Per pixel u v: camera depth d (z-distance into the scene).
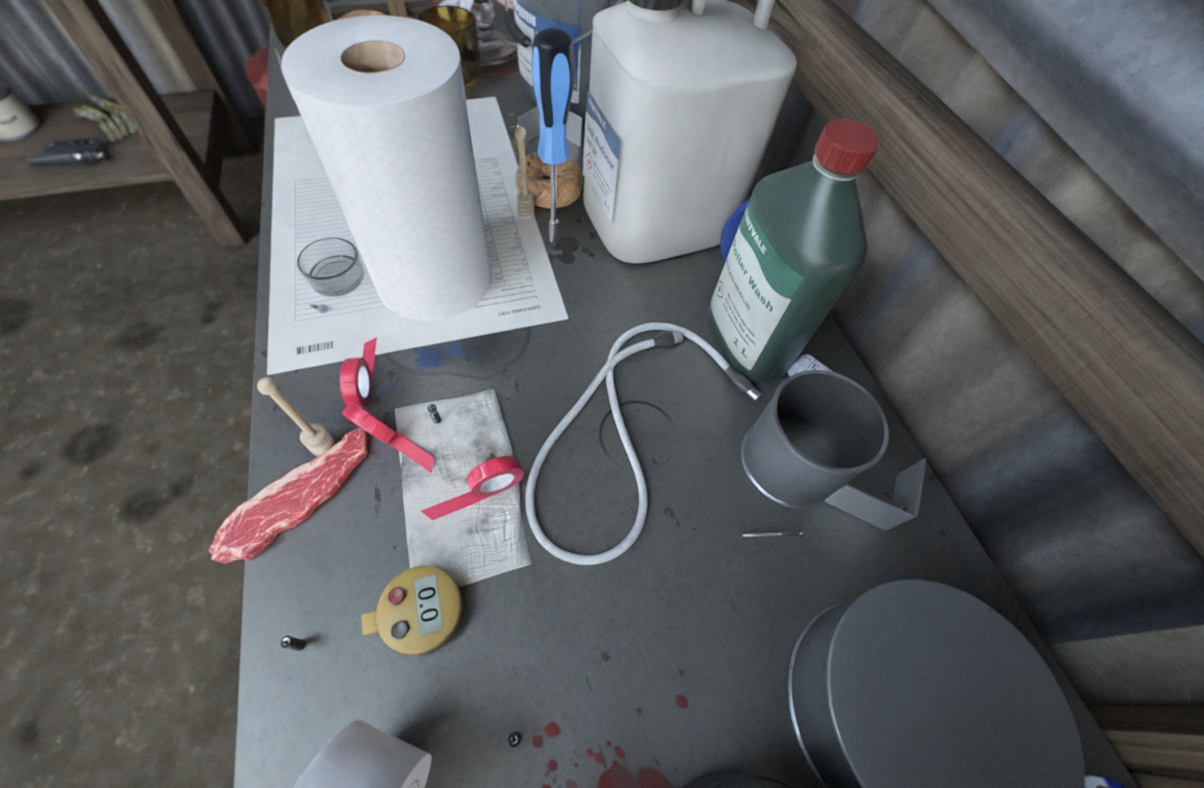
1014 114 0.446
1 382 1.352
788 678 0.395
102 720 1.001
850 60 0.530
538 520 0.447
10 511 1.188
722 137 0.494
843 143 0.357
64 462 1.254
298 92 0.359
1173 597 0.411
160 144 1.342
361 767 0.282
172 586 1.129
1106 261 0.387
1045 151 0.437
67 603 1.100
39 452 1.263
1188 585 0.403
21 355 1.396
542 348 0.541
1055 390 0.471
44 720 0.995
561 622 0.407
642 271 0.606
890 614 0.355
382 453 0.470
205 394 1.371
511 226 0.629
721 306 0.529
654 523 0.453
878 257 0.633
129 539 1.173
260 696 0.370
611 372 0.522
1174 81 0.331
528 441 0.485
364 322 0.542
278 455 0.463
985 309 0.509
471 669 0.387
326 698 0.372
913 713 0.326
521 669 0.389
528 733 0.369
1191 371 0.336
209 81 1.679
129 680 1.037
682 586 0.427
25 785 0.945
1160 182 0.353
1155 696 0.439
